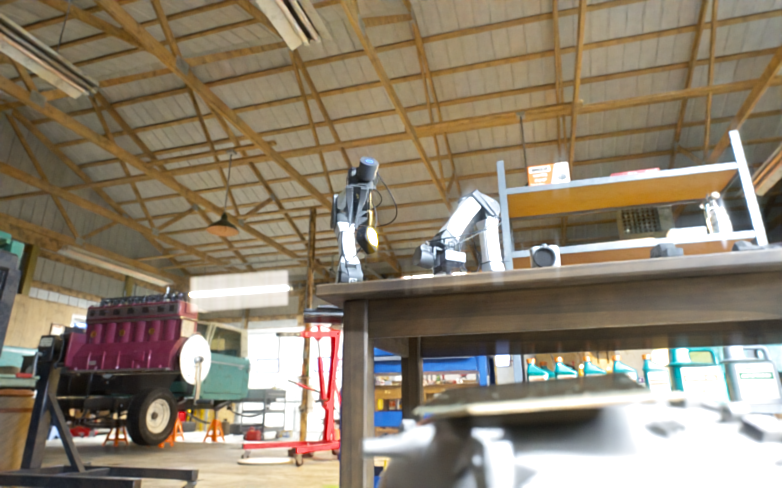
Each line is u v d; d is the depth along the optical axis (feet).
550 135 28.803
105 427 21.954
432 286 3.569
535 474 1.116
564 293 3.485
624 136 28.391
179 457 18.345
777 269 3.138
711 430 1.465
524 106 27.333
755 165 29.099
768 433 1.405
